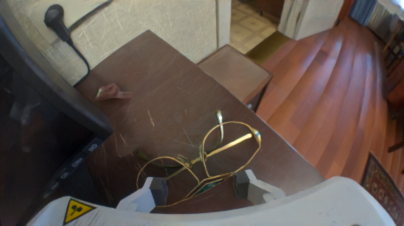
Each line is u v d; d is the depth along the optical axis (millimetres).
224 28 480
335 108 808
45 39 138
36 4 93
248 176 102
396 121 631
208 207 130
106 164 156
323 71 974
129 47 265
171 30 361
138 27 291
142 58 243
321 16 1029
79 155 102
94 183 142
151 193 94
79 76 251
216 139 166
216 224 54
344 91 867
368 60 1038
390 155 517
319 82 923
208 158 156
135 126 180
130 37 293
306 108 833
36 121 56
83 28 200
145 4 264
